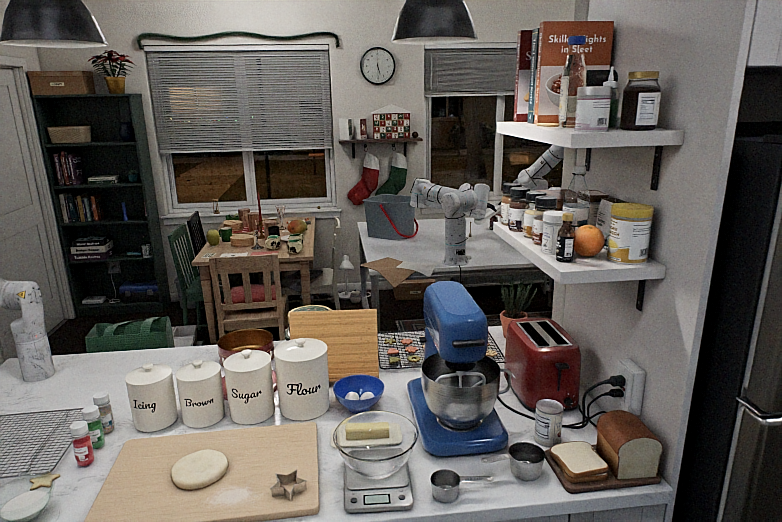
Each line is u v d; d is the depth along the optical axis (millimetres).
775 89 1695
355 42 4631
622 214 1247
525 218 1504
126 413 1618
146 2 4361
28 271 4205
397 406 1628
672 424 1266
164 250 4946
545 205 1402
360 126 4700
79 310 4756
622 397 1408
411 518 1204
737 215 1122
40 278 4374
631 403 1380
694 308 1168
